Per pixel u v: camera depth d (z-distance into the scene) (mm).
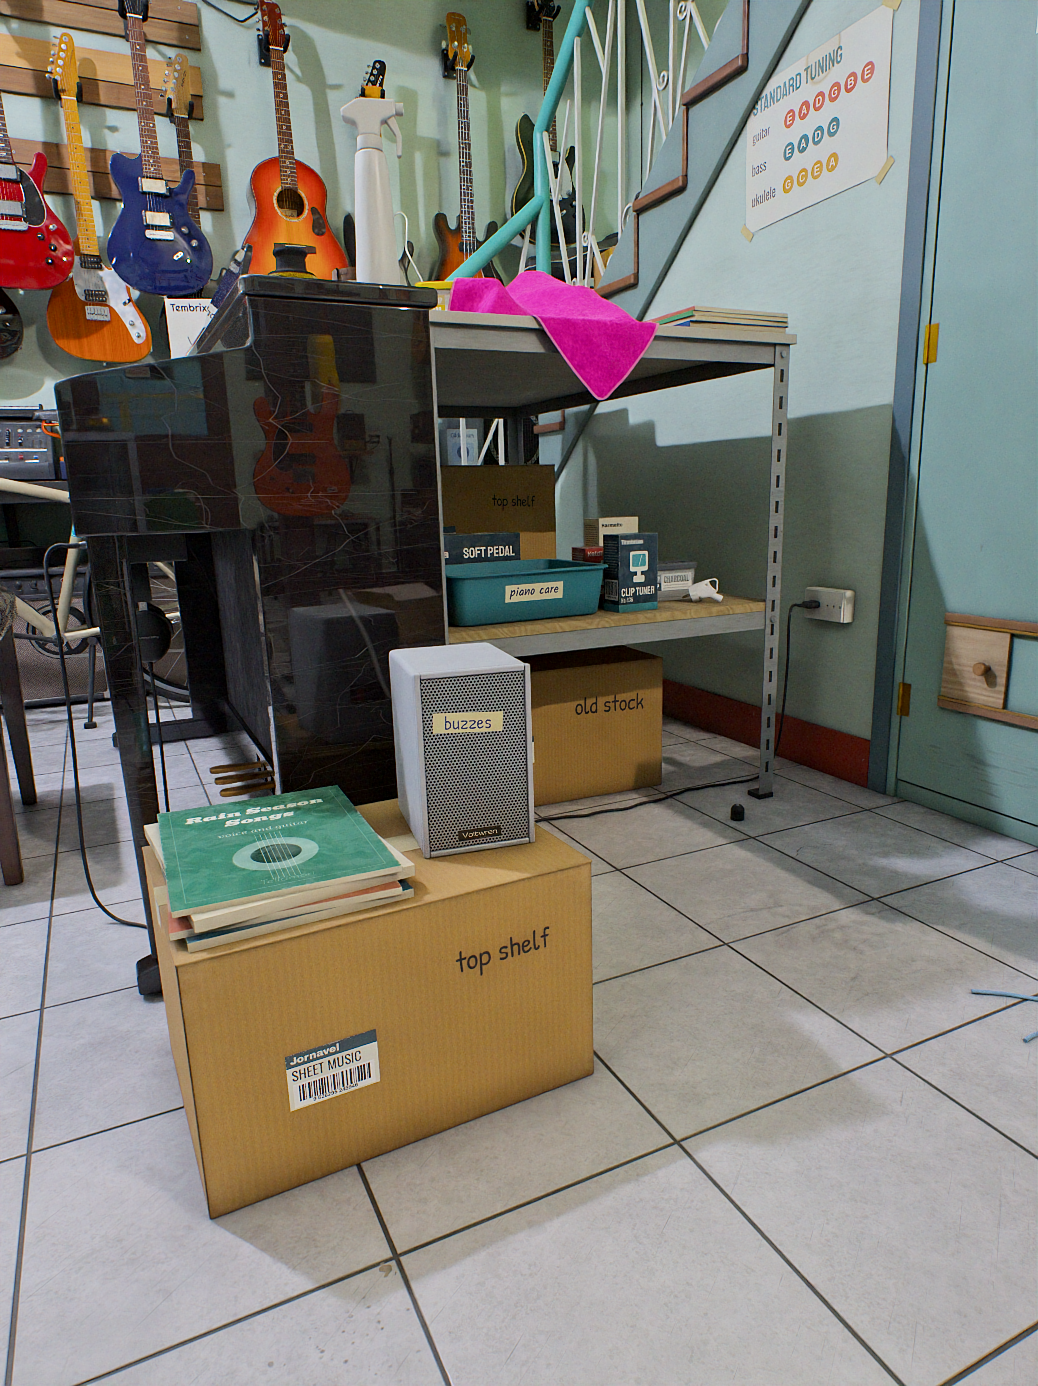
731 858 1615
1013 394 1549
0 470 2721
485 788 982
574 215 3746
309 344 1130
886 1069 1022
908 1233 797
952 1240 789
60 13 2943
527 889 930
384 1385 674
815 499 2004
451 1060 926
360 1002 861
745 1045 1073
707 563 2388
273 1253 795
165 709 2906
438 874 937
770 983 1205
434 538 1256
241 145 3271
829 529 1978
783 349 1706
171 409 1076
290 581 1180
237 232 3322
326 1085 860
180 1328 725
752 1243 791
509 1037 956
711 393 2283
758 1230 807
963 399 1637
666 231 2329
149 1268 783
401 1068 899
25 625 2900
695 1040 1085
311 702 1225
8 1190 877
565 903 957
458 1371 683
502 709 967
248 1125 831
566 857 970
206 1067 800
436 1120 932
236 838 960
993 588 1631
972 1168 871
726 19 2032
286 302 1108
